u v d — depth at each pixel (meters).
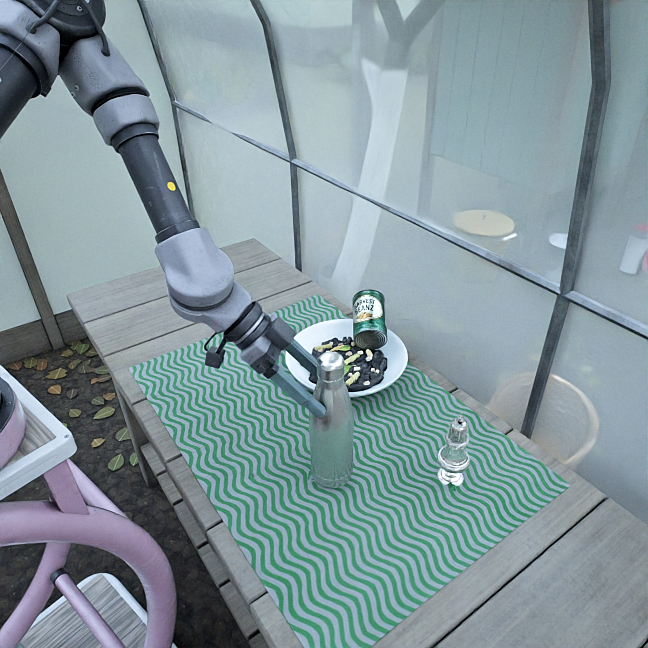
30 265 2.167
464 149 1.016
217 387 1.102
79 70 0.678
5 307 2.208
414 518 0.846
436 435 0.989
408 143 1.130
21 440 0.605
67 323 2.383
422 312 1.337
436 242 1.205
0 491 0.570
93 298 1.391
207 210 2.336
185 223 0.719
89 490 0.885
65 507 0.652
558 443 1.128
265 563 0.787
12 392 0.617
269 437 0.988
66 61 0.687
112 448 1.920
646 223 0.798
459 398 1.070
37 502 0.638
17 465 0.582
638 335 0.886
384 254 1.377
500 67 0.871
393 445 0.970
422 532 0.825
